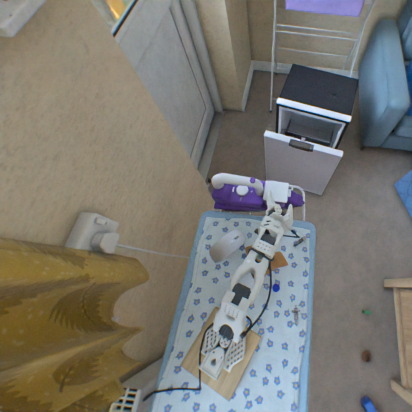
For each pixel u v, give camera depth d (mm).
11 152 364
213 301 636
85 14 461
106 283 484
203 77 1676
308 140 1757
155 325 900
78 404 436
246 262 493
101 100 524
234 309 418
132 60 936
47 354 336
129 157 639
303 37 1932
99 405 467
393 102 1365
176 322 613
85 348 419
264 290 653
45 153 415
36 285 346
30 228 405
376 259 1556
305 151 1282
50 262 352
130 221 675
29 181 395
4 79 345
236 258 686
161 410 538
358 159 1880
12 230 378
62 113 438
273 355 591
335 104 1364
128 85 603
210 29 1402
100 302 557
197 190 1179
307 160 1359
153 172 765
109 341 482
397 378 1292
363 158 1886
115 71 554
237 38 1600
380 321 1405
